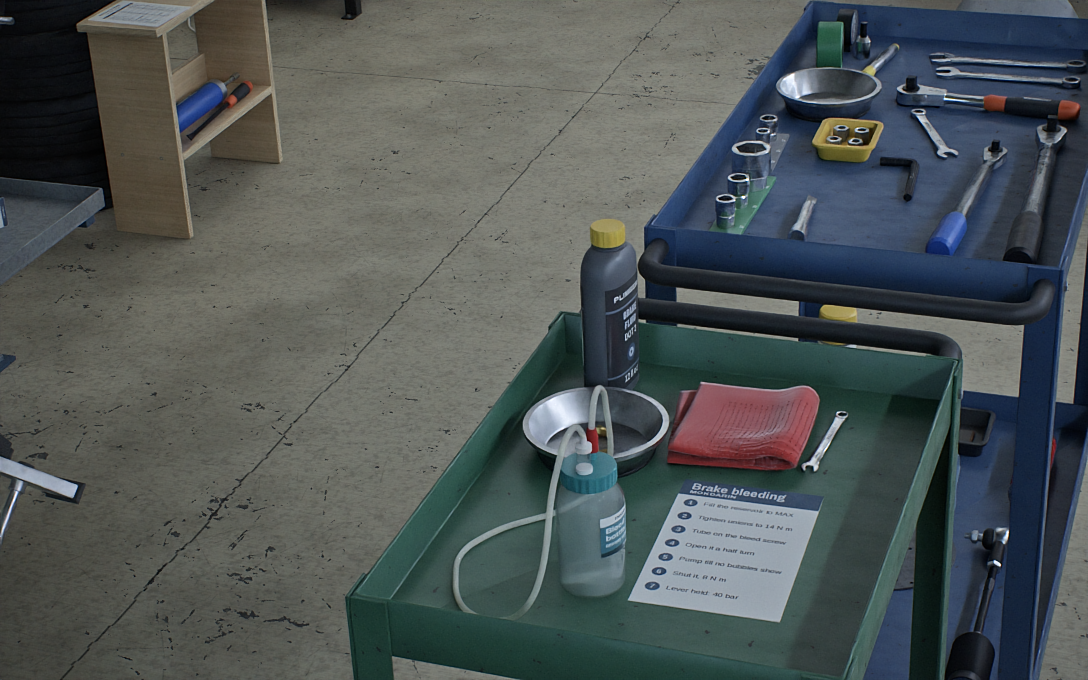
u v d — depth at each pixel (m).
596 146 4.938
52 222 3.655
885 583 1.776
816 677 1.624
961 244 2.454
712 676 1.664
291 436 3.732
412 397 3.843
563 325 2.231
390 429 3.737
